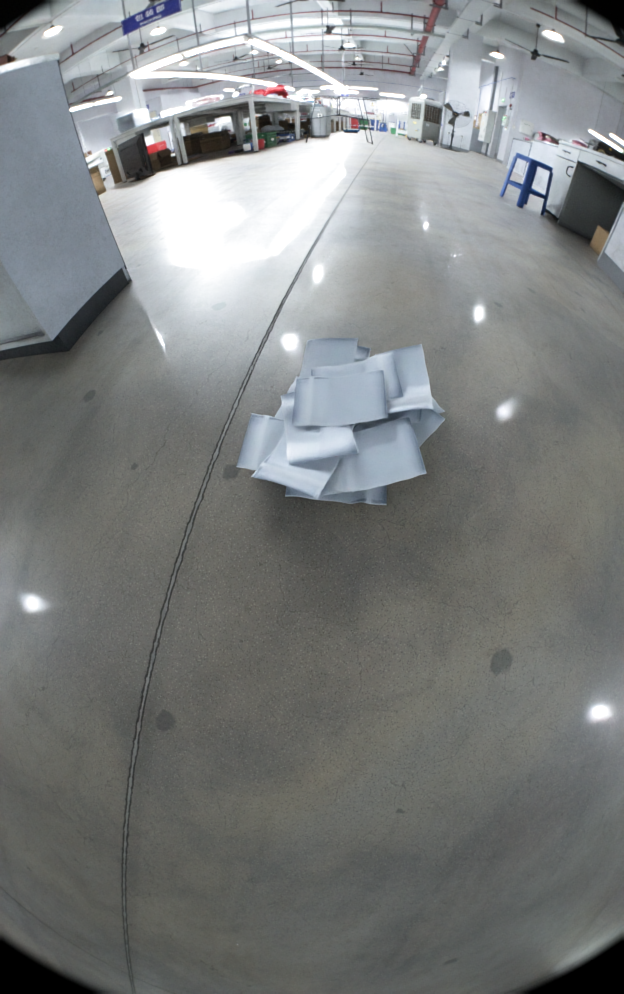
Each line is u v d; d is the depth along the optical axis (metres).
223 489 0.473
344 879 0.203
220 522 0.450
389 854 0.223
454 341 0.613
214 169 1.981
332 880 0.202
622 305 0.829
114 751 0.294
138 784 0.273
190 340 0.636
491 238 0.961
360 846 0.235
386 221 0.968
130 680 0.347
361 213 1.014
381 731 0.319
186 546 0.435
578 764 0.242
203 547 0.434
